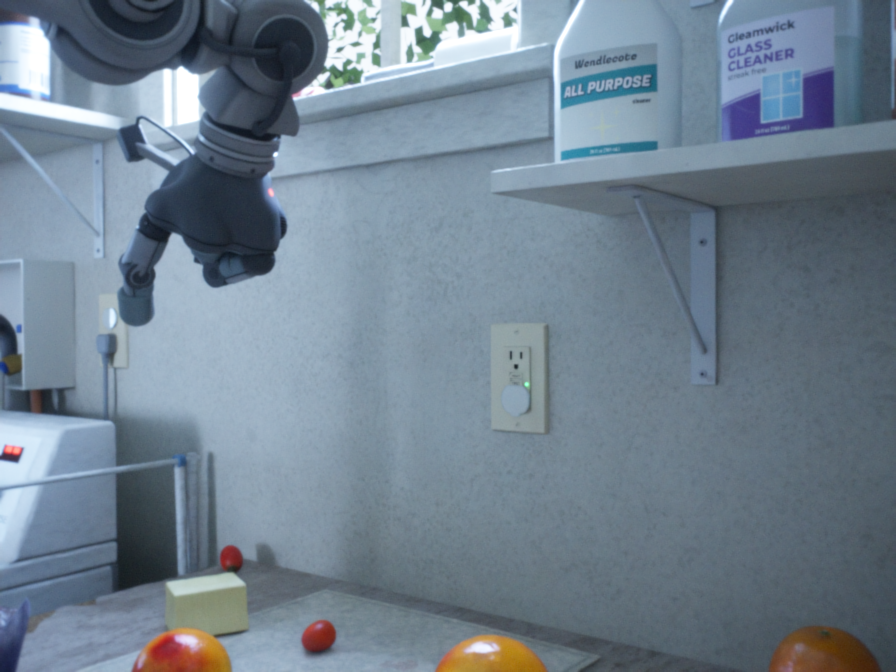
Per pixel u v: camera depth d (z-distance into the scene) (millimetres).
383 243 1069
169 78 1296
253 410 1209
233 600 919
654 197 737
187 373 1292
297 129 666
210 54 602
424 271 1033
